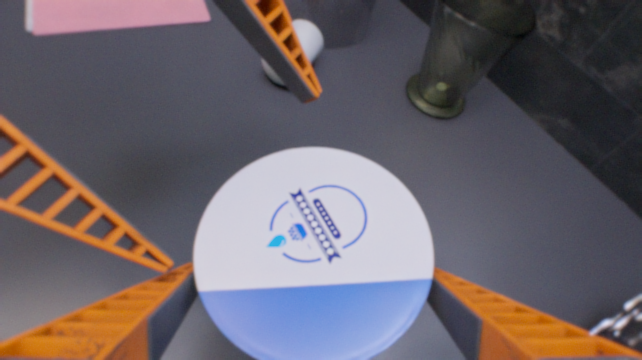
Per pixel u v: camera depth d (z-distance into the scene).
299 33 0.378
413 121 0.406
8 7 0.380
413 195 0.354
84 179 0.299
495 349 0.108
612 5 0.343
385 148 0.378
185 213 0.301
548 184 0.396
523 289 0.324
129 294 0.128
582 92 0.394
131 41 0.388
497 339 0.107
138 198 0.299
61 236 0.272
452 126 0.414
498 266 0.332
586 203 0.393
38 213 0.278
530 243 0.351
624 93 0.364
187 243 0.288
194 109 0.357
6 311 0.241
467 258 0.330
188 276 0.149
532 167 0.405
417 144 0.389
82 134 0.320
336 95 0.404
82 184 0.120
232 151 0.340
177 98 0.360
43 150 0.114
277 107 0.379
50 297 0.250
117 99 0.346
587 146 0.412
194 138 0.340
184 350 0.250
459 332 0.130
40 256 0.262
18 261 0.258
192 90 0.369
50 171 0.114
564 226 0.370
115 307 0.119
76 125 0.323
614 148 0.391
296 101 0.388
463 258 0.329
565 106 0.413
